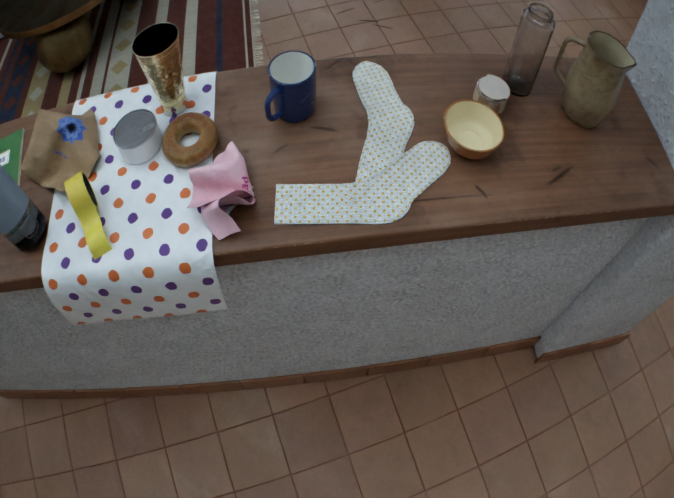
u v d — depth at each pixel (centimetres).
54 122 76.7
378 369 161.5
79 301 77.0
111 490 146.2
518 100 89.8
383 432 158.6
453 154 83.5
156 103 88.1
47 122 76.2
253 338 123.9
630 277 109.4
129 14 250.4
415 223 77.6
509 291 120.4
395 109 86.9
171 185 80.1
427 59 93.7
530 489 149.1
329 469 153.2
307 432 158.3
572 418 159.3
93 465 149.6
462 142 83.7
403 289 109.4
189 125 82.2
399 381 166.0
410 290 110.4
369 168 81.4
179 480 149.6
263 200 79.0
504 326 145.6
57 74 230.8
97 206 77.1
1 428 151.5
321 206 78.2
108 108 87.6
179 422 158.2
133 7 253.4
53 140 77.6
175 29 75.3
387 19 244.5
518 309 133.9
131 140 79.0
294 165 81.9
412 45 235.8
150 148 80.6
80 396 156.6
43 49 203.9
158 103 88.1
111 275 74.0
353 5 249.4
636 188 82.1
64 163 80.5
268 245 75.7
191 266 75.1
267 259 78.6
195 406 160.8
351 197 78.7
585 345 161.3
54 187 77.1
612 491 146.6
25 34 192.3
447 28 243.1
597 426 157.5
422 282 107.6
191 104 87.8
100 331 109.0
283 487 150.3
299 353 138.9
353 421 160.1
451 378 166.4
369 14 246.1
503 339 158.2
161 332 113.5
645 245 99.4
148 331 112.1
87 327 106.2
